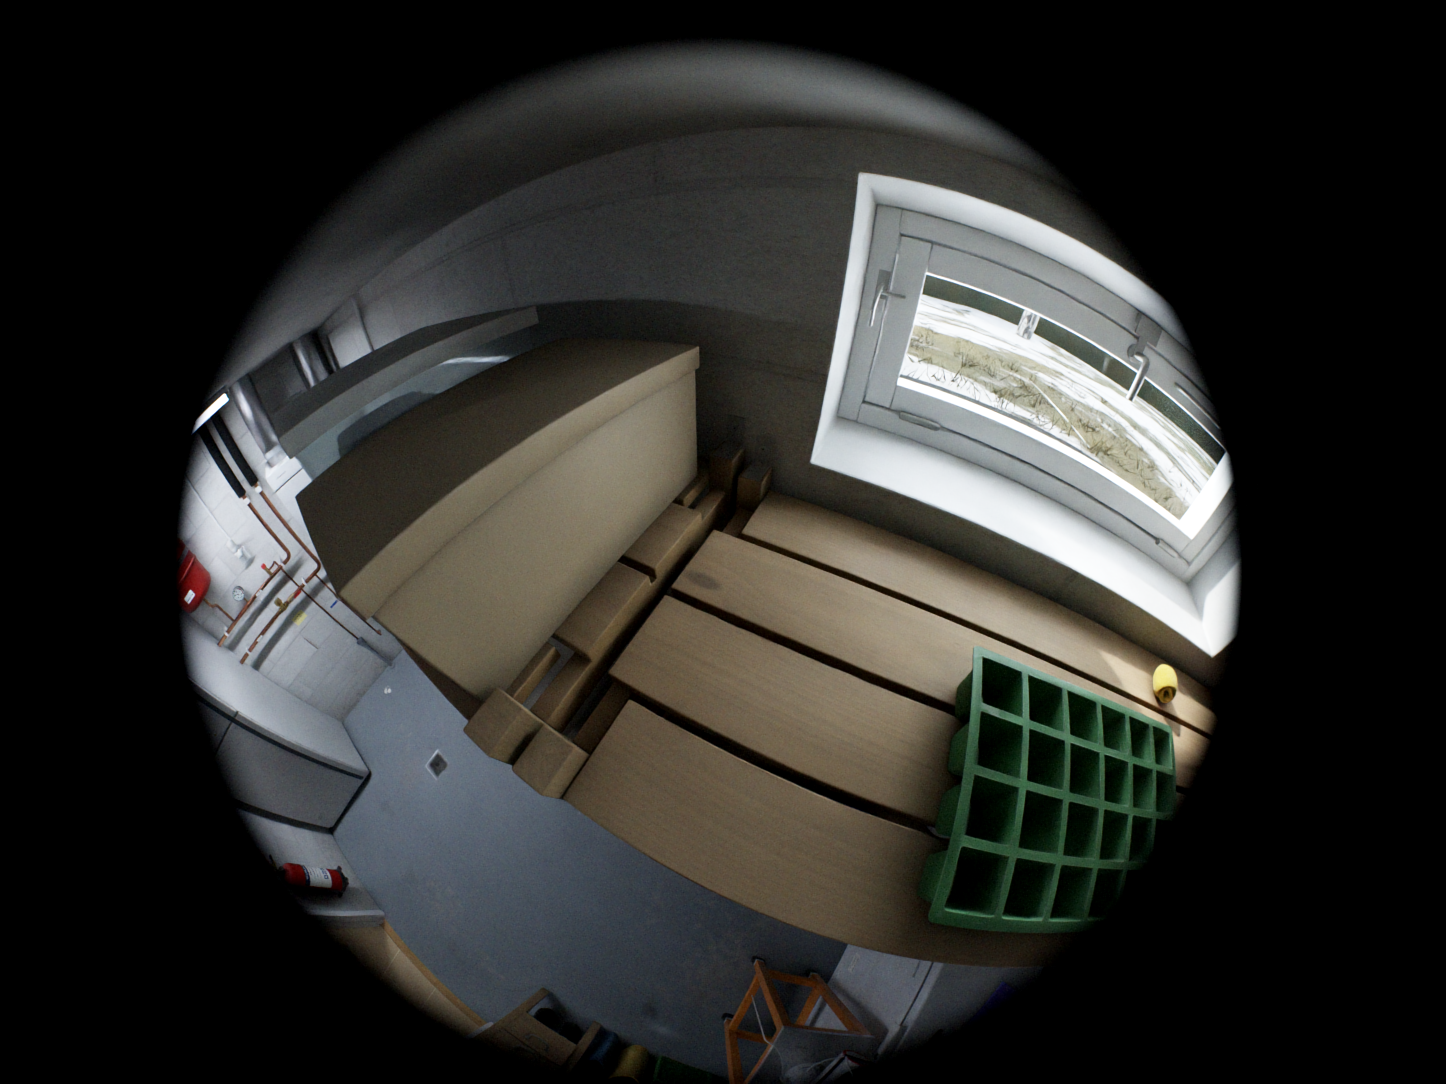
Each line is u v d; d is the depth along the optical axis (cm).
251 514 92.7
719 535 40.3
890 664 29.4
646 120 15.0
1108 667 26.3
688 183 23.2
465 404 24.6
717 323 34.4
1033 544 33.1
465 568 18.8
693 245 28.5
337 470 19.5
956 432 44.0
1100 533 35.3
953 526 37.2
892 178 16.4
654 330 38.3
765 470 43.7
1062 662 27.8
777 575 36.4
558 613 29.0
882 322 40.9
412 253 40.8
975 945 12.5
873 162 15.8
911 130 11.3
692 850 20.1
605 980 99.1
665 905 130.1
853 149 15.6
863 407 48.3
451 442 19.9
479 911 114.3
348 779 134.1
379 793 146.6
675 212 26.2
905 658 29.7
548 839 148.8
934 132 10.3
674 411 33.8
